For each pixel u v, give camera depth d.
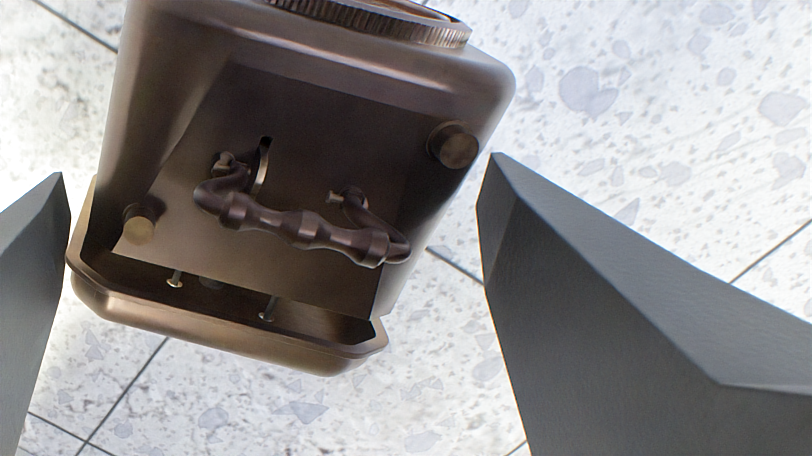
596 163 0.155
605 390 0.081
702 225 0.159
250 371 0.195
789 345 0.066
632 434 0.076
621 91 0.146
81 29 0.153
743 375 0.064
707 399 0.065
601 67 0.144
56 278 0.123
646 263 0.080
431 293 0.176
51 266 0.120
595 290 0.081
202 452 0.213
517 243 0.098
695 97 0.145
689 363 0.067
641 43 0.141
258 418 0.204
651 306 0.074
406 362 0.188
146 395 0.204
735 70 0.142
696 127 0.148
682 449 0.069
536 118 0.151
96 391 0.206
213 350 0.193
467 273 0.172
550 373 0.092
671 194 0.156
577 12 0.140
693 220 0.158
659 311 0.073
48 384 0.207
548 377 0.093
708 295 0.074
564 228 0.088
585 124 0.151
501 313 0.105
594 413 0.083
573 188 0.158
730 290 0.074
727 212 0.157
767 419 0.058
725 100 0.145
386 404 0.195
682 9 0.137
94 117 0.163
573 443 0.088
